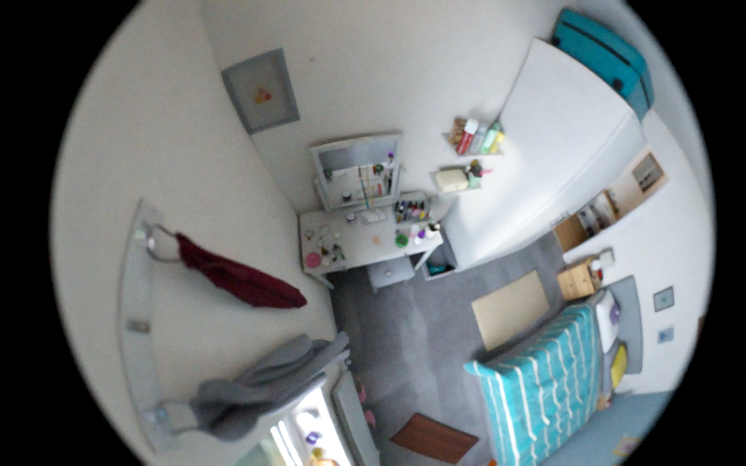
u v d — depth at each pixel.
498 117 0.873
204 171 0.364
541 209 0.753
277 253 0.830
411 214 1.208
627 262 0.914
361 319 1.677
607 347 0.802
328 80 0.565
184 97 0.227
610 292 1.068
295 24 0.328
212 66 0.299
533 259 1.980
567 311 1.366
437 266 1.921
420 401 1.324
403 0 0.316
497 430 0.872
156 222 0.187
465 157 0.870
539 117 0.595
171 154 0.229
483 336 1.596
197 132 0.315
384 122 0.817
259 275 0.464
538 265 1.945
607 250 1.230
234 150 0.529
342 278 1.840
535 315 1.661
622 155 0.386
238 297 0.382
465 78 0.642
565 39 0.245
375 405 1.303
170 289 0.206
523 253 2.014
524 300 1.747
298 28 0.345
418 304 1.755
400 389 1.385
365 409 1.279
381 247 1.188
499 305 1.734
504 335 1.587
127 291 0.094
